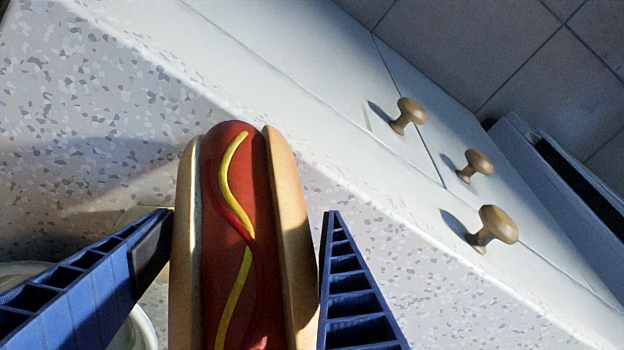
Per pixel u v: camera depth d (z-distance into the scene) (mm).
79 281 107
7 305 101
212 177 155
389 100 543
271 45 394
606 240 680
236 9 407
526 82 1100
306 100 345
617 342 403
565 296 405
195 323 134
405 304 242
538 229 546
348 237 133
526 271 385
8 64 175
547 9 1020
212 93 185
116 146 193
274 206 155
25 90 180
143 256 136
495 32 1040
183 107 185
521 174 901
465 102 1120
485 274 235
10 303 102
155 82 180
